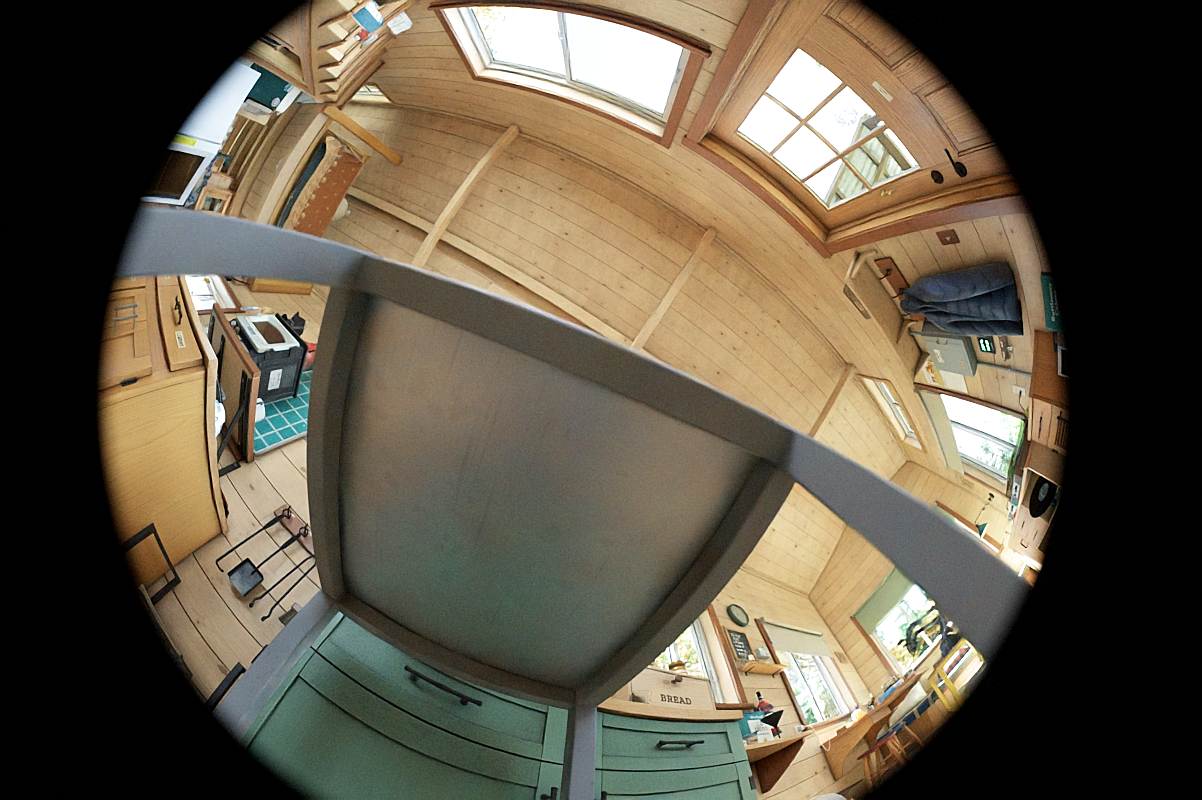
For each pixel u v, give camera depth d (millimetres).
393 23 456
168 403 187
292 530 669
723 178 1389
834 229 1170
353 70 727
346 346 208
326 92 766
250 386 614
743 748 348
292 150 1044
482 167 1986
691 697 586
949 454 1383
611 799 199
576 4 478
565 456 233
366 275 183
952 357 785
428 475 242
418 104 1846
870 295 1113
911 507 76
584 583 257
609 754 316
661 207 2154
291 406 1078
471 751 231
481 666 290
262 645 281
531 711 370
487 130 2040
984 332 427
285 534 644
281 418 972
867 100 330
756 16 257
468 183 2013
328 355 196
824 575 2848
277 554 561
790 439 193
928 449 1798
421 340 220
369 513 256
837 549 2910
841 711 935
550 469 235
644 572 252
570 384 222
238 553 426
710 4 297
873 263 1034
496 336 189
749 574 2699
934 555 52
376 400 232
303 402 1169
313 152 1266
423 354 222
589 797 127
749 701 966
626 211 2228
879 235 830
